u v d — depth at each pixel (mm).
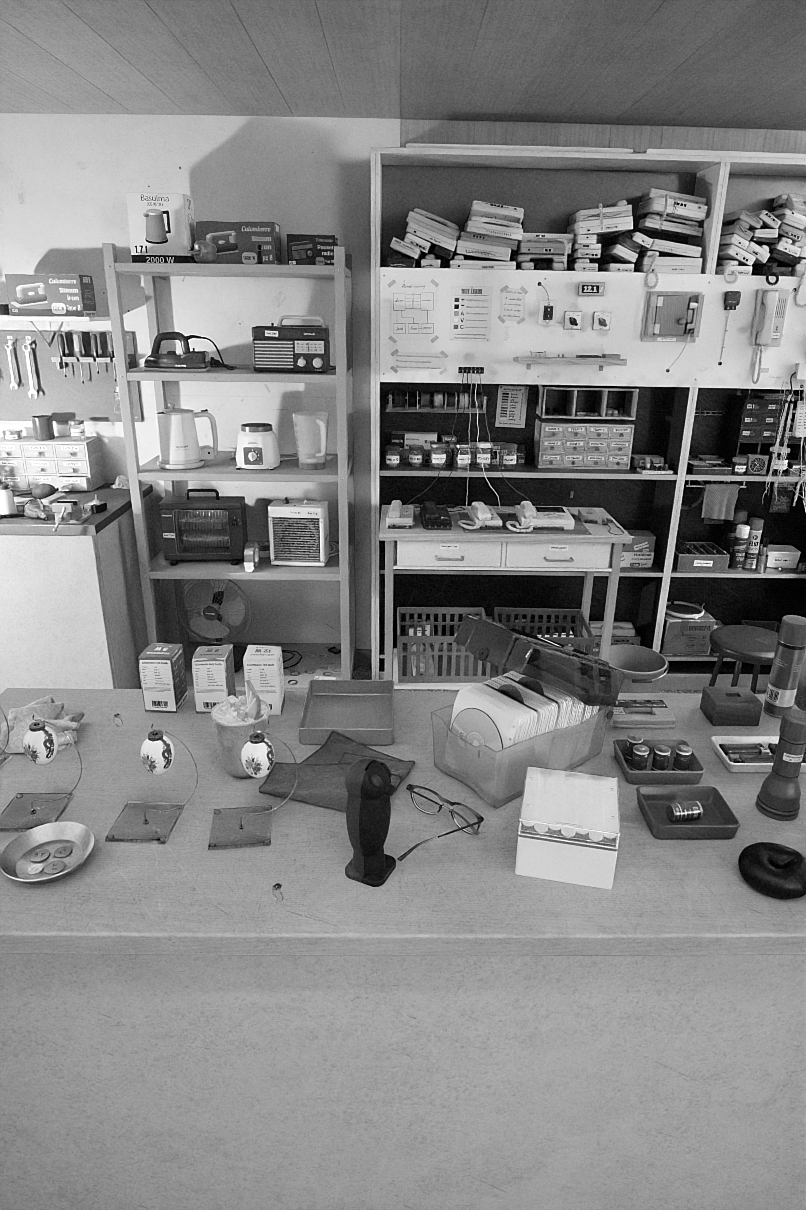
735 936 956
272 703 1440
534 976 1015
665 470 3075
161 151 2841
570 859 1024
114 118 2799
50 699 1418
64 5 1759
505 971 1011
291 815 1168
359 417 3212
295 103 2617
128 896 1001
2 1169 1149
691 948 962
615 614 3546
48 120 2797
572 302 2824
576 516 2942
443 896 1012
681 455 3039
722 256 2875
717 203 2708
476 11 1767
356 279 3015
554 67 2173
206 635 3267
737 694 1462
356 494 3333
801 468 3002
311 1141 1132
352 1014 1036
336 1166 1154
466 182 2884
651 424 3228
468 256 2861
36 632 2817
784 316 2819
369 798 982
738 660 2781
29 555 2708
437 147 2640
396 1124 1120
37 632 2817
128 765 1285
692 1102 1113
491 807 1195
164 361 2732
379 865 1037
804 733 1126
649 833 1140
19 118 2793
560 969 1011
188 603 3230
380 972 1009
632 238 2776
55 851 1071
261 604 3516
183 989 1016
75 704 1476
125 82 2384
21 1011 1027
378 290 2800
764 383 2940
